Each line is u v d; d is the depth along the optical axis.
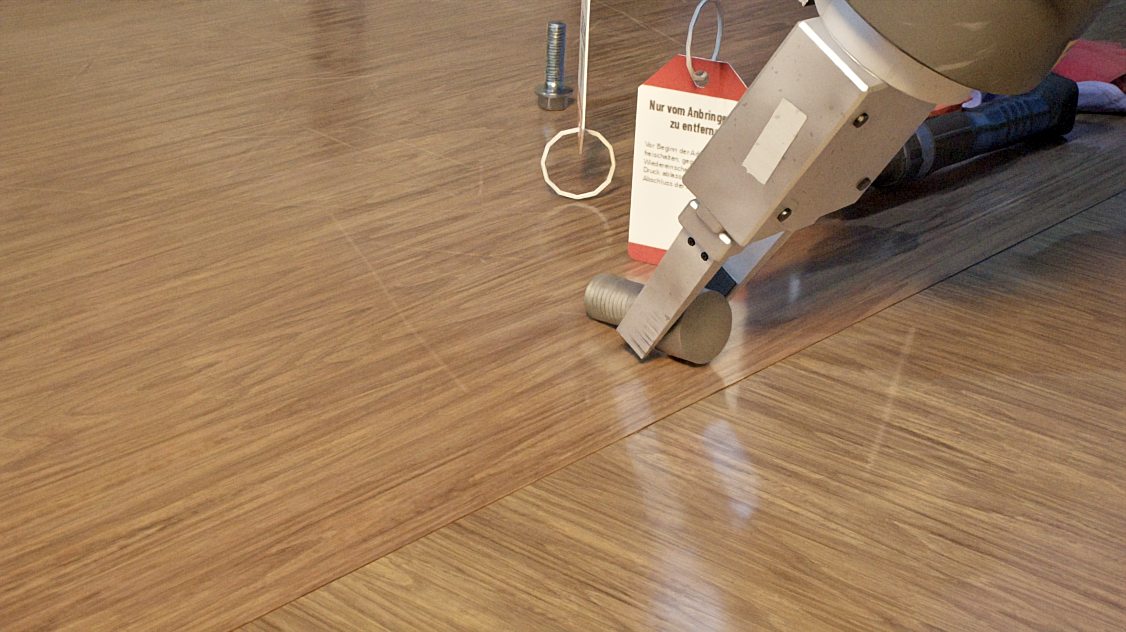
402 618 0.562
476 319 0.783
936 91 0.636
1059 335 0.800
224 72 1.129
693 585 0.589
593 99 1.112
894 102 0.658
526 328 0.777
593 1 1.359
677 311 0.719
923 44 0.605
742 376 0.741
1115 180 1.011
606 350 0.759
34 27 1.210
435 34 1.243
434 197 0.929
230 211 0.895
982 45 0.603
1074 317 0.820
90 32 1.205
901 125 0.690
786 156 0.651
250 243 0.855
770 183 0.658
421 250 0.857
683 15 1.331
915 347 0.780
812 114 0.640
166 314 0.772
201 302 0.786
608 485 0.650
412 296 0.804
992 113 1.022
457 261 0.846
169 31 1.217
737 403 0.719
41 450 0.652
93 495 0.623
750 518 0.632
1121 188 0.998
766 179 0.658
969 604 0.586
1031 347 0.786
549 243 0.874
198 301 0.787
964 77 0.612
